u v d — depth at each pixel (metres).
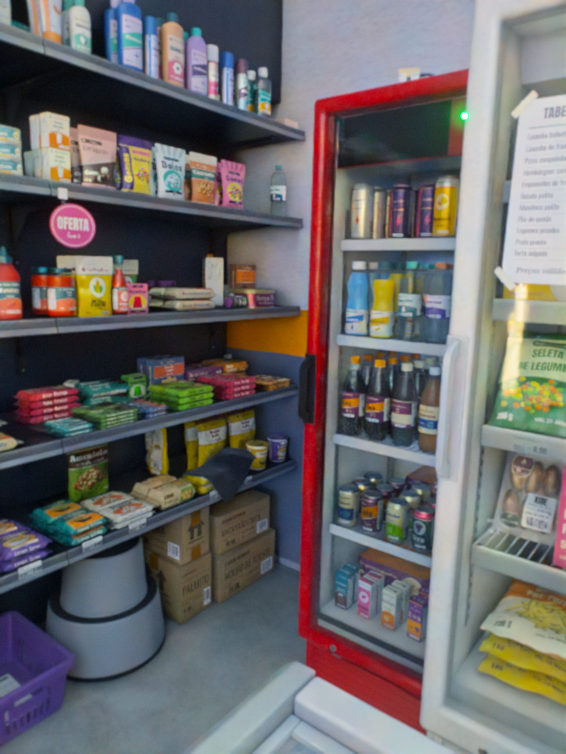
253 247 2.523
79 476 1.990
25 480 1.978
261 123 2.062
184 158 1.845
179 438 2.534
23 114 1.815
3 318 1.428
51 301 1.547
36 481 2.012
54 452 1.571
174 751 1.608
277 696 0.619
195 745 0.557
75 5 1.486
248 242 2.537
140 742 1.636
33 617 2.071
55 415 1.793
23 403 1.749
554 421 1.049
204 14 1.962
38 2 1.453
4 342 1.859
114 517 1.805
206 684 1.872
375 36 2.047
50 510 1.779
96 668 1.860
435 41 1.917
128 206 1.789
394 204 1.586
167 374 2.139
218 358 2.528
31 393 1.738
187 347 2.502
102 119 2.036
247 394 2.212
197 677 1.903
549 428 1.055
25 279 1.888
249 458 2.239
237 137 2.286
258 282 2.530
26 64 1.519
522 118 0.943
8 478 1.929
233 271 2.436
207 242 2.517
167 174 1.788
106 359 2.178
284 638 2.117
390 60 2.023
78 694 1.815
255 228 2.368
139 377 2.086
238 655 2.017
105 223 2.100
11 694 1.580
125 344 2.239
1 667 1.923
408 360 1.737
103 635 1.859
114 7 1.640
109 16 1.628
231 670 1.940
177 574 2.155
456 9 1.862
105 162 1.606
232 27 2.072
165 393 1.952
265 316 2.219
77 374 2.087
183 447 2.560
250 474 2.323
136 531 1.840
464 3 1.845
